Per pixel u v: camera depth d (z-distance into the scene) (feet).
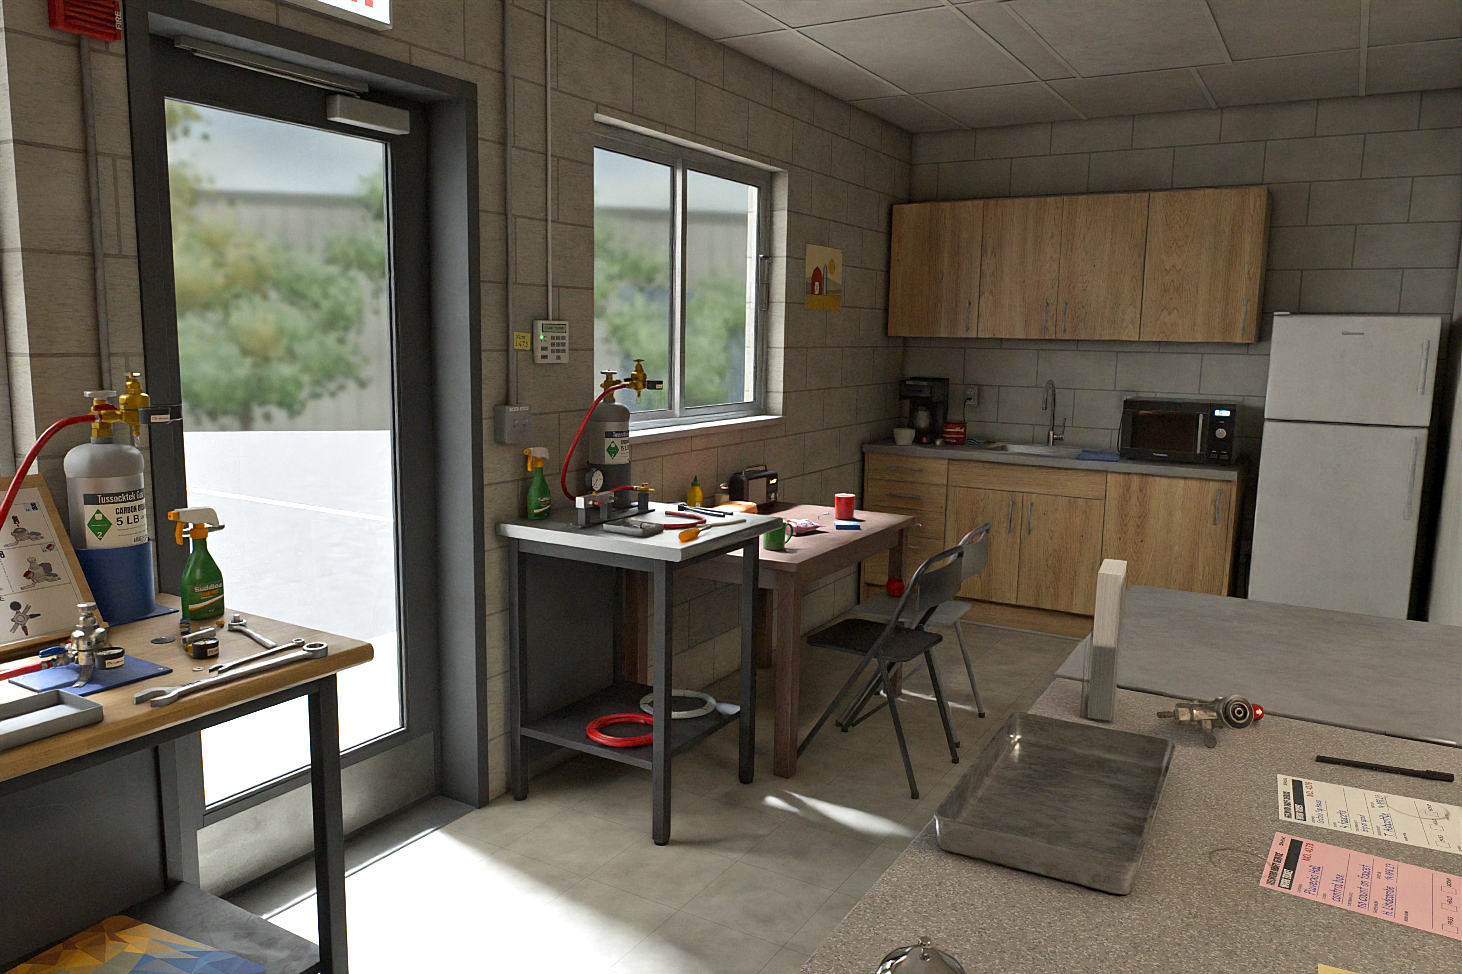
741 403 15.328
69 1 6.599
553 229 10.957
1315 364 14.446
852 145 17.056
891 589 13.646
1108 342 17.901
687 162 13.540
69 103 6.784
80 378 7.000
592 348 11.699
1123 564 4.965
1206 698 5.201
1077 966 2.965
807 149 15.712
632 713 11.004
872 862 9.775
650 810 10.763
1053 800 3.998
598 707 11.379
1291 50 13.260
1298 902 3.319
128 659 5.980
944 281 18.139
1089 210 16.781
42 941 6.885
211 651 6.092
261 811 9.108
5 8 6.416
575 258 11.306
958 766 11.987
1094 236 16.788
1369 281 15.858
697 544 9.633
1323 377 14.415
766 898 9.122
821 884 9.369
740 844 10.079
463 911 8.838
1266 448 14.880
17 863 6.708
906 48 13.504
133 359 7.295
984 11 11.904
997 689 14.625
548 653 11.150
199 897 7.469
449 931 8.541
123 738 5.126
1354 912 3.265
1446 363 15.481
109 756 5.318
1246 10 11.687
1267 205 15.752
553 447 11.274
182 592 6.839
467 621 10.486
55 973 6.550
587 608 11.669
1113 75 14.620
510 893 9.133
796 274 15.767
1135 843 3.667
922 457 17.861
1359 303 15.957
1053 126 17.949
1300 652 5.995
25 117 6.569
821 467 17.136
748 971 8.073
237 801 8.914
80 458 6.604
